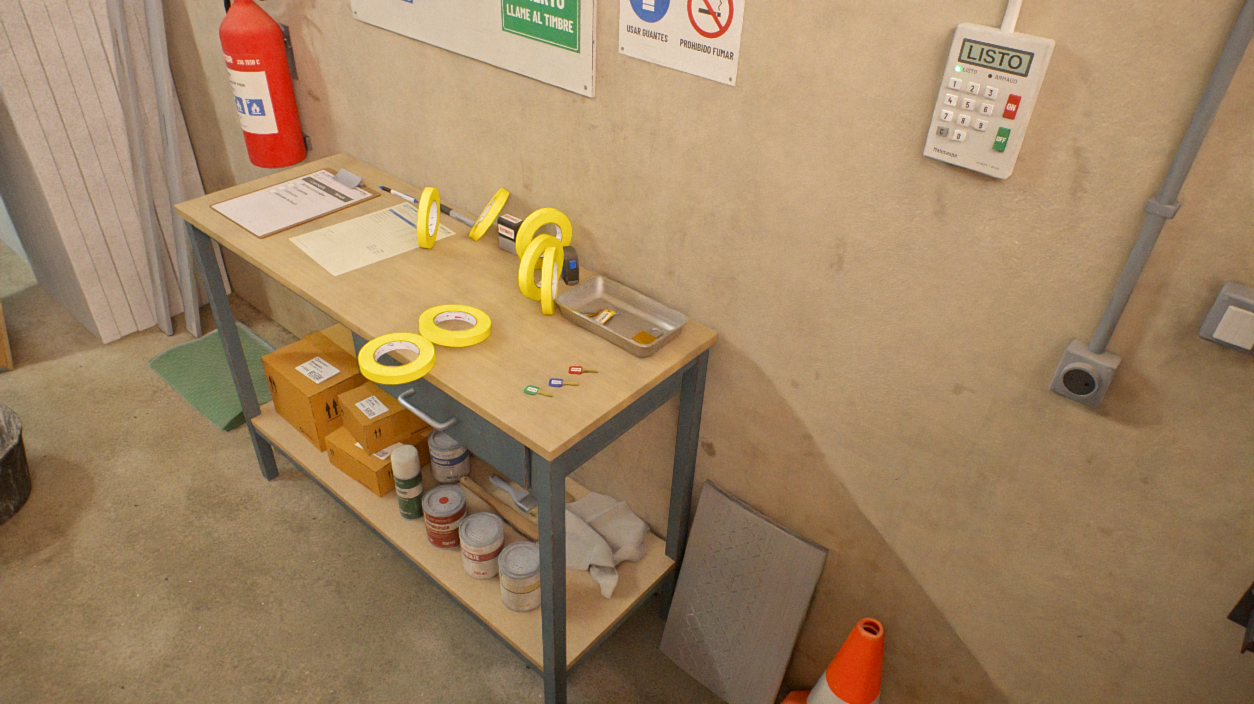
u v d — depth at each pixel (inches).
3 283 126.88
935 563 58.51
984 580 56.30
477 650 78.21
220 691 73.81
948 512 55.83
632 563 75.53
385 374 55.11
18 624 78.54
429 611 81.54
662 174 59.62
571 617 70.53
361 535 89.07
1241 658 46.72
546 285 59.71
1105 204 41.22
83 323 117.93
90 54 99.66
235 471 96.14
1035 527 51.87
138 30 102.36
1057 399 47.28
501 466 55.86
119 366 111.30
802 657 73.26
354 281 65.89
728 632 72.57
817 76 48.42
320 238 71.38
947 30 42.58
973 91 41.84
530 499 80.67
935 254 48.37
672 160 58.44
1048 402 47.72
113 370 110.55
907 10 43.46
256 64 81.73
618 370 57.66
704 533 71.75
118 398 105.91
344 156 85.94
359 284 65.55
